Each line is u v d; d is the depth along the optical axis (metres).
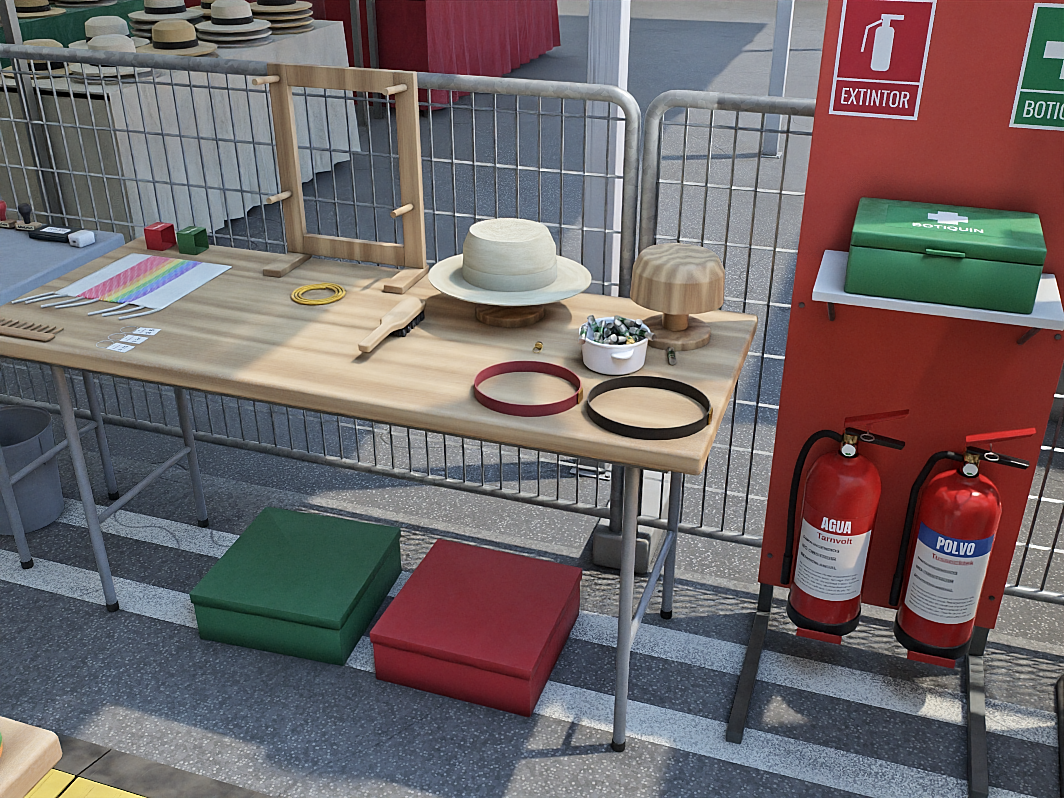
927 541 2.050
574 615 2.446
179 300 2.232
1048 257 1.890
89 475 3.036
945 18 1.775
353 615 2.357
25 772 1.117
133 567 2.653
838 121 1.904
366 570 2.427
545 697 2.250
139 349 2.019
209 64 2.402
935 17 1.779
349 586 2.376
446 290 2.061
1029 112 1.796
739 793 2.025
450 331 2.090
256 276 2.353
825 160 1.941
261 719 2.196
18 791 1.112
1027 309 1.732
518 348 2.021
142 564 2.664
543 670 2.246
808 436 2.200
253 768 2.081
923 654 2.133
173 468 3.069
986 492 1.993
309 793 2.026
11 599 2.543
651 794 2.023
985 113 1.819
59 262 2.433
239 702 2.239
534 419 1.775
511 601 2.328
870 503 2.061
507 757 2.105
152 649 2.386
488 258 2.035
